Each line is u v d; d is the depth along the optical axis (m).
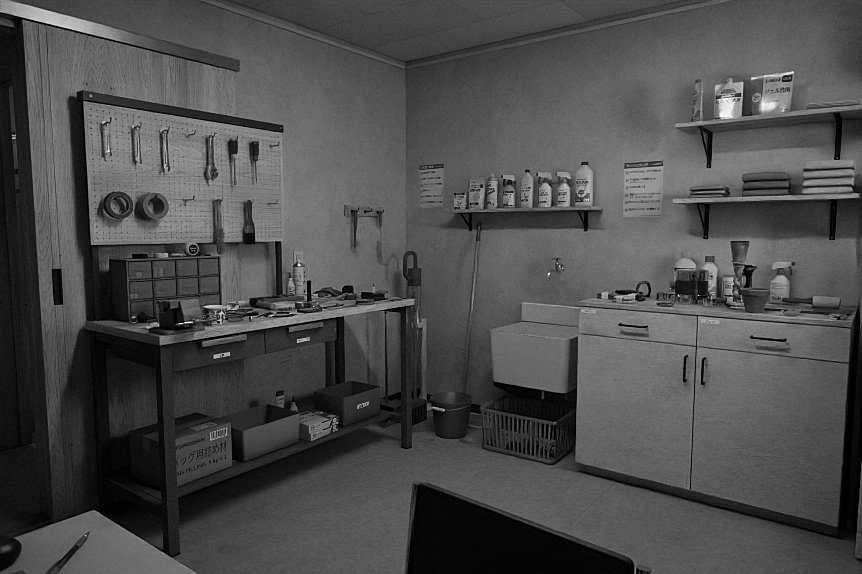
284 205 3.393
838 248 2.730
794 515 2.435
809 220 2.789
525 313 3.702
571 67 3.433
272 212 3.172
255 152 3.011
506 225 3.770
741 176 2.947
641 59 3.194
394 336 4.233
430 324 4.200
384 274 4.110
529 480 2.936
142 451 2.476
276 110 3.312
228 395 3.112
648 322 2.734
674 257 3.168
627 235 3.311
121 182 2.538
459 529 0.995
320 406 3.272
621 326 2.812
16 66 2.408
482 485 2.879
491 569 0.951
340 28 3.468
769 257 2.900
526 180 3.541
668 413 2.710
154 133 2.640
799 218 2.813
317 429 3.005
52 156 2.394
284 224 3.401
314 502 2.700
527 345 3.252
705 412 2.613
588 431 2.952
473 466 3.110
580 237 3.478
